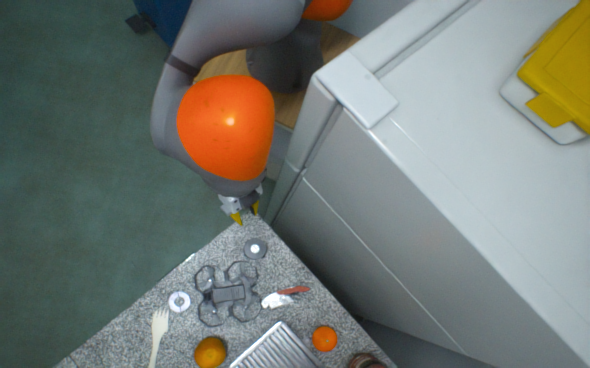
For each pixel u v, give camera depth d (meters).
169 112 0.479
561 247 0.490
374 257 0.850
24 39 1.972
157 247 1.826
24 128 1.874
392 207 0.592
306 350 0.926
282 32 0.485
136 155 1.909
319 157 0.688
